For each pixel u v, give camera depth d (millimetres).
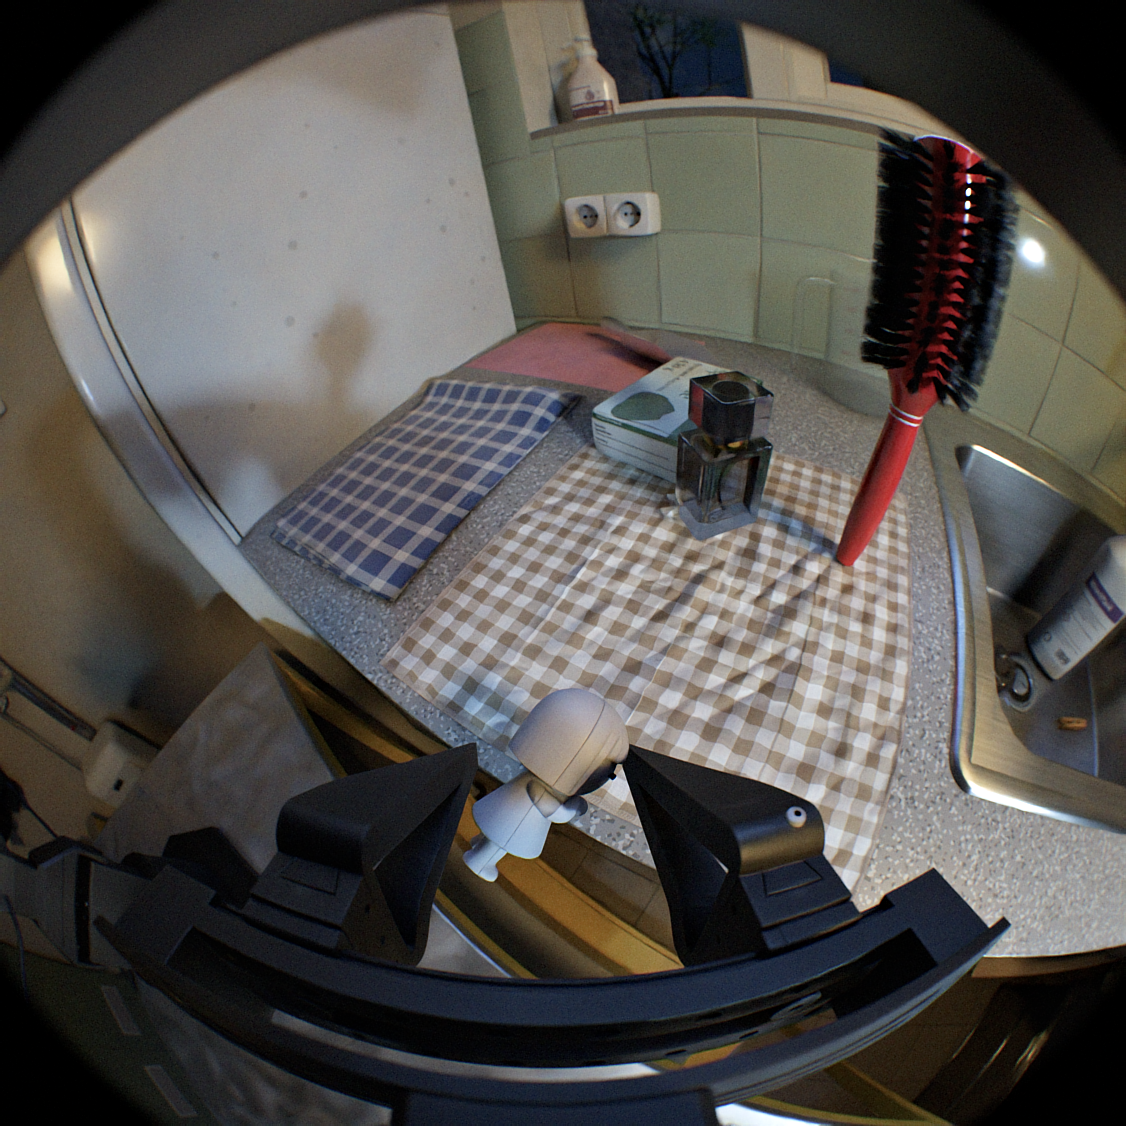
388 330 462
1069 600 228
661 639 224
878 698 174
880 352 136
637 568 260
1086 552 225
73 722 406
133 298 172
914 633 193
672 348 477
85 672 477
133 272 157
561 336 589
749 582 240
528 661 227
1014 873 76
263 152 193
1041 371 230
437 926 192
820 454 316
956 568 210
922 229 82
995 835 98
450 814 99
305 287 337
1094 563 185
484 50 266
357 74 196
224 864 201
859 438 327
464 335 577
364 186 320
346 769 1053
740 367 447
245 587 406
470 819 752
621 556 269
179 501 302
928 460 295
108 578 530
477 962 174
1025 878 69
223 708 320
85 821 399
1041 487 253
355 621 265
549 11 218
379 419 510
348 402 457
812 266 372
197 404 287
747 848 55
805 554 247
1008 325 235
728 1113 65
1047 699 248
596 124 348
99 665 518
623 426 307
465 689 220
